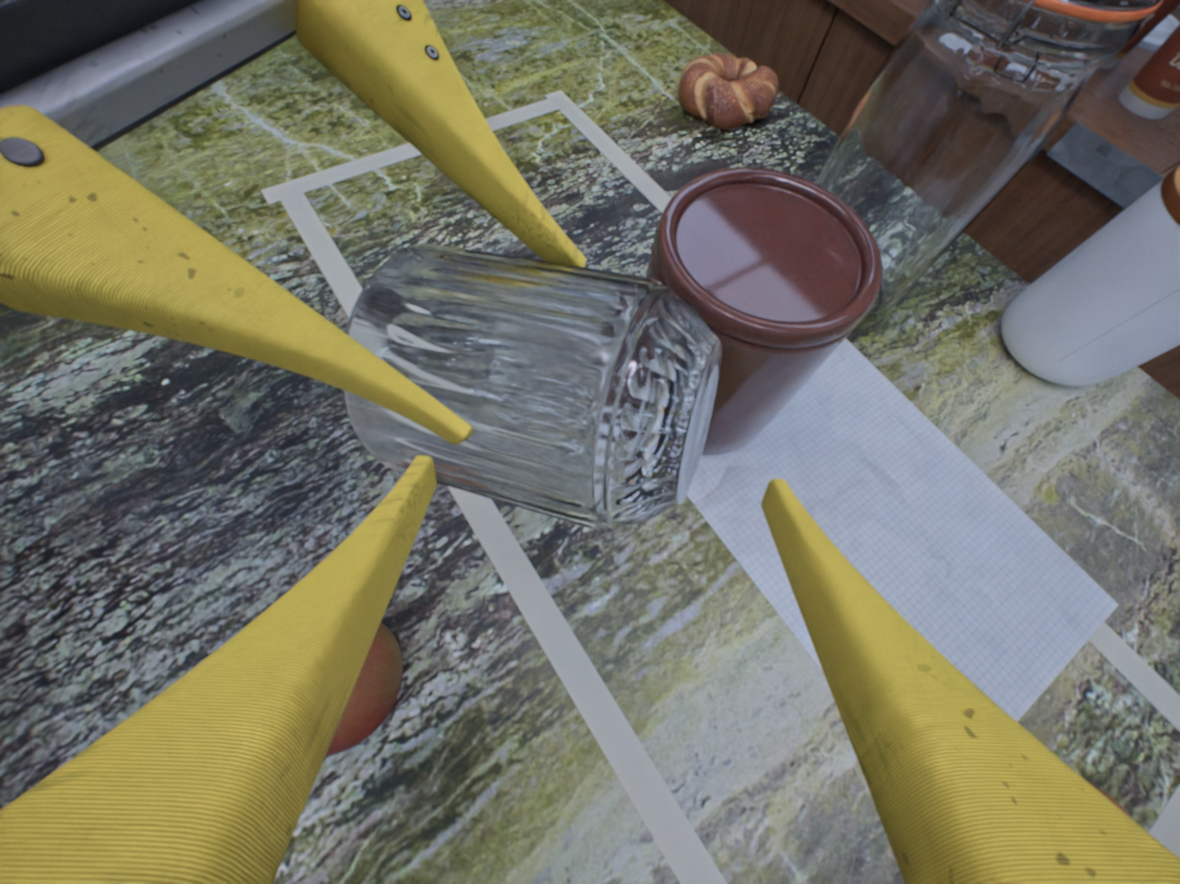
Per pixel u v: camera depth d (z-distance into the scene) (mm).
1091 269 337
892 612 74
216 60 95
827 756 276
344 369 91
